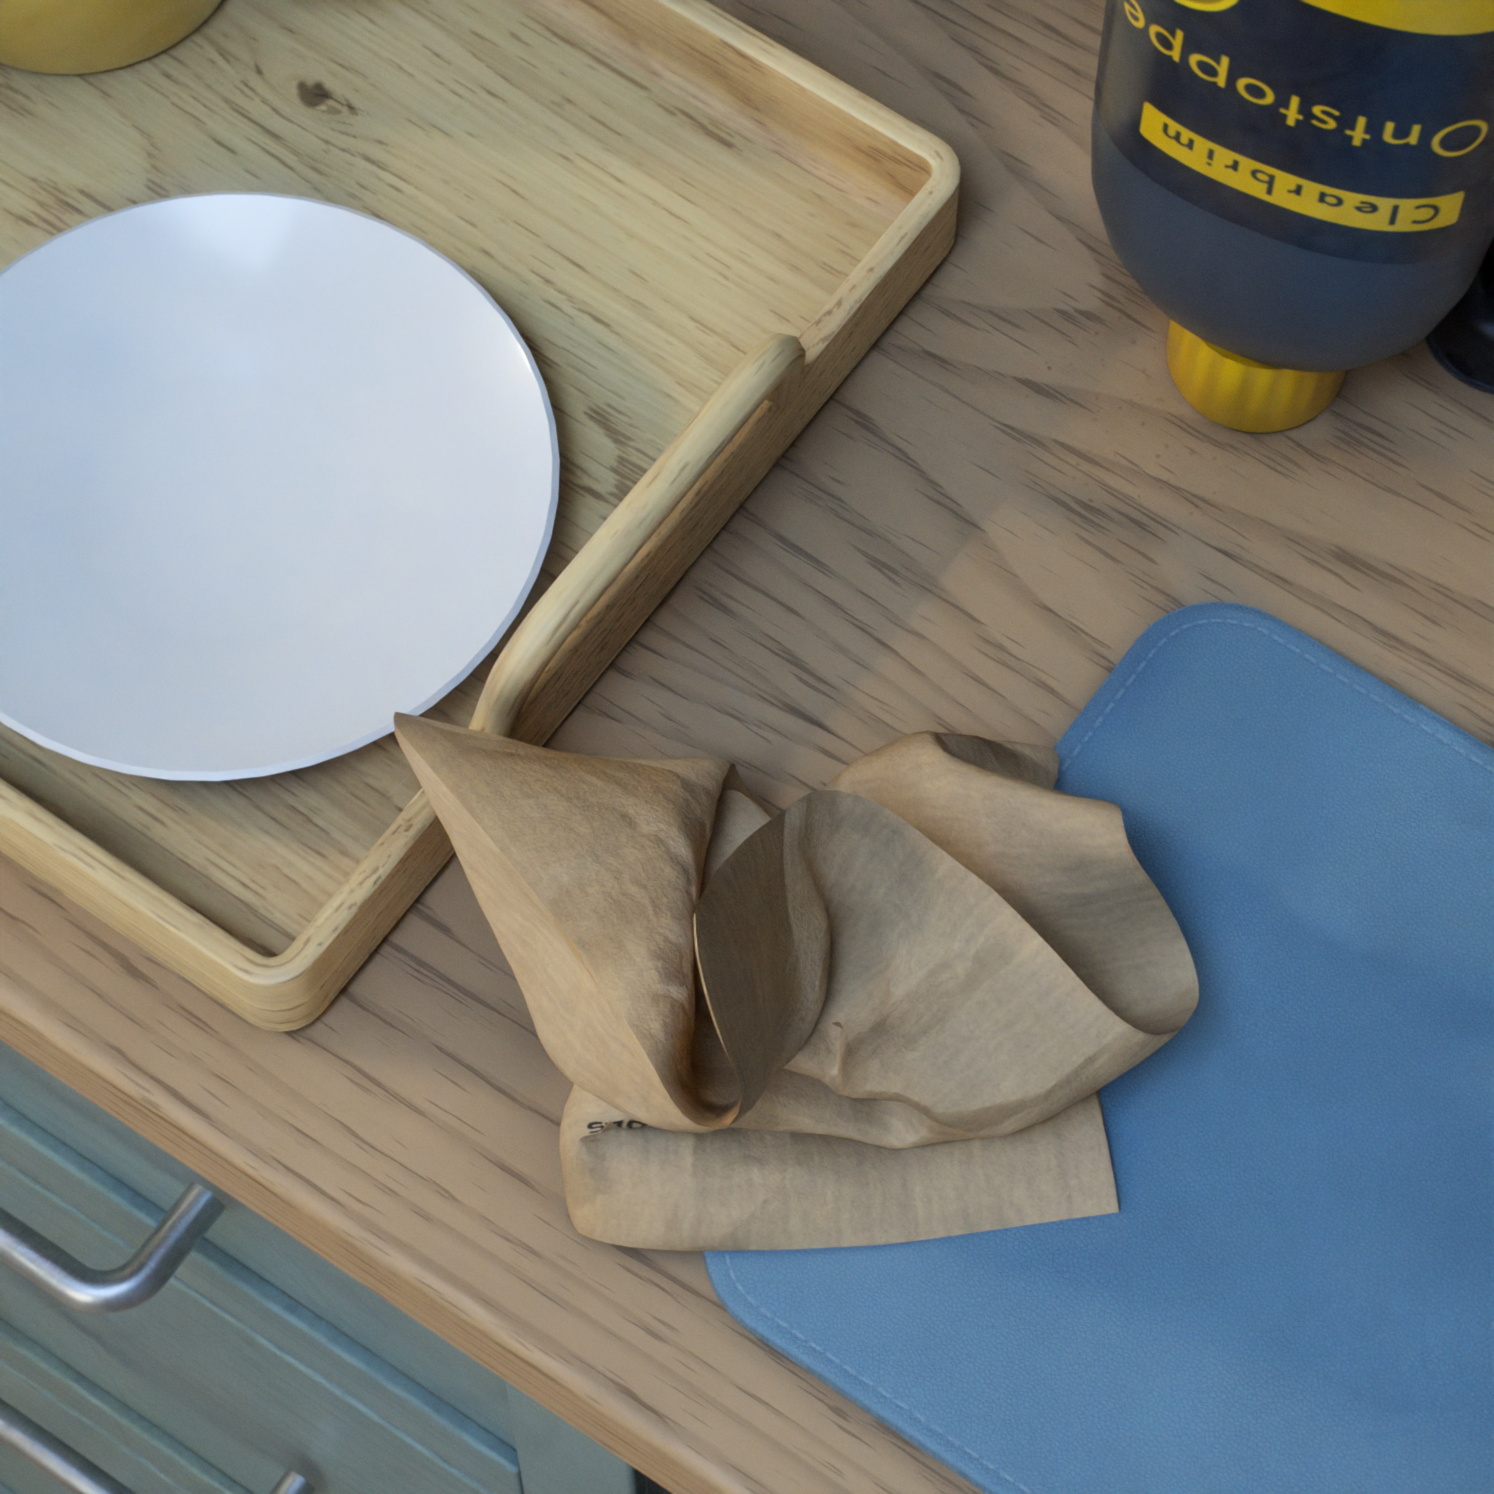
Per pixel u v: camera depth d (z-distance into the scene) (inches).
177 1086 33.49
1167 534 35.66
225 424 35.64
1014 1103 31.58
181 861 34.08
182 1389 48.12
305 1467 47.35
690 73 37.26
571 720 34.90
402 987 33.86
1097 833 31.95
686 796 31.92
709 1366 32.48
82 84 37.38
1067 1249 32.70
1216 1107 33.22
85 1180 41.41
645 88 37.36
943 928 31.52
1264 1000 33.62
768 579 35.48
